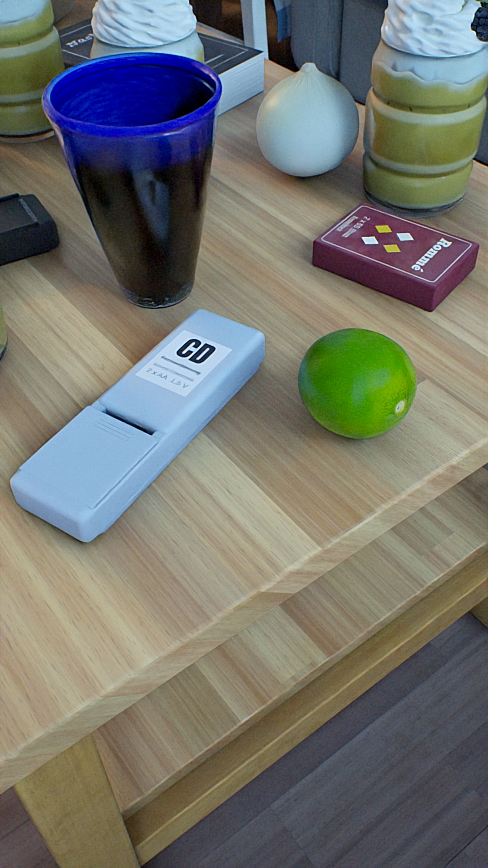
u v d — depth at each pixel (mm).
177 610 370
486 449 448
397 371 407
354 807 712
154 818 580
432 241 541
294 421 454
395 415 413
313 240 581
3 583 382
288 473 427
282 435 446
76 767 419
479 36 515
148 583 381
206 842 694
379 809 710
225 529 402
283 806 714
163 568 387
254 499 415
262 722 628
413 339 502
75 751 409
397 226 555
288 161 608
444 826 699
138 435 414
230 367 451
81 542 398
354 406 404
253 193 629
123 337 509
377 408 406
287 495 416
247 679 633
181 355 457
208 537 399
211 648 380
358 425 411
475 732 757
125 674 349
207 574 384
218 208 615
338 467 429
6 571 387
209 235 589
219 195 628
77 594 377
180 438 429
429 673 799
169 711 616
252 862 683
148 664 353
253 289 542
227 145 685
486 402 461
